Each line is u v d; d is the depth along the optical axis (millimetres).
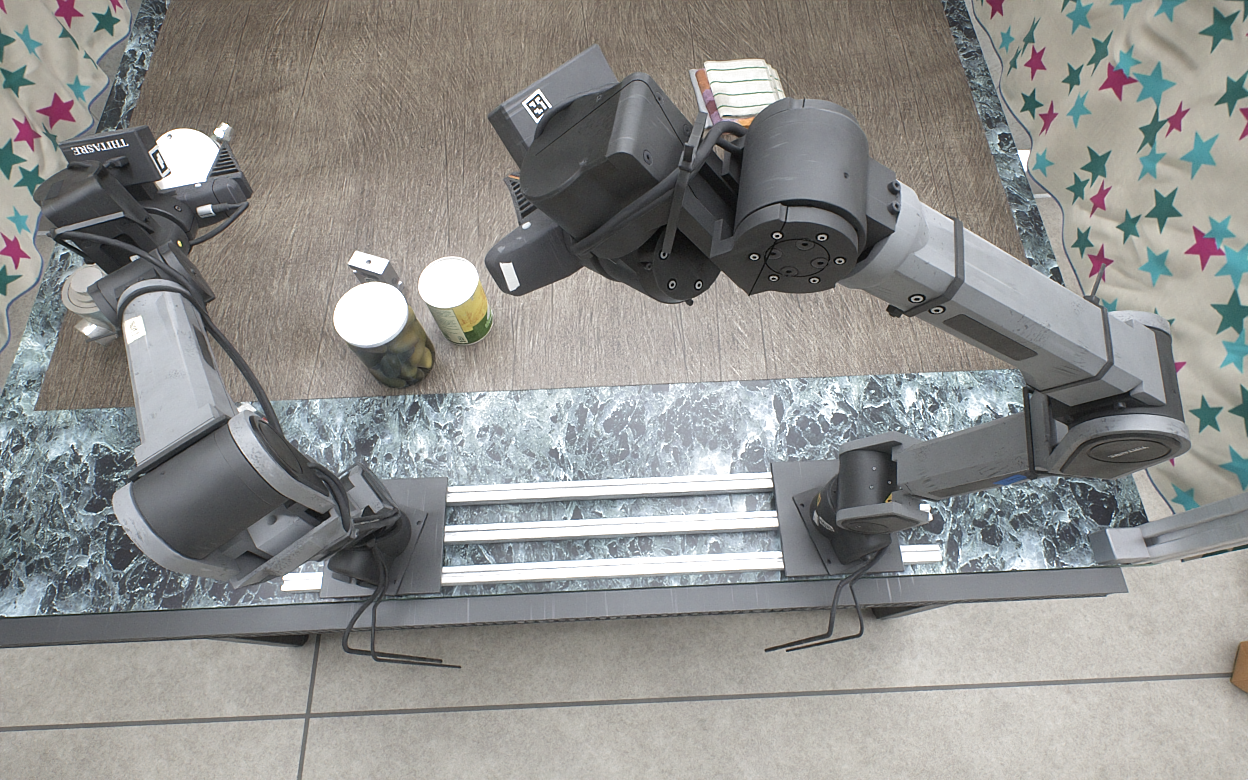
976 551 809
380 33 1170
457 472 853
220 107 1103
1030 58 1024
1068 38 948
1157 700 1536
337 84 1122
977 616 1611
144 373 459
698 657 1579
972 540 814
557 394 895
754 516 807
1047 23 982
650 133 290
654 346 922
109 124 1092
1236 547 730
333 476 463
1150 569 1652
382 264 900
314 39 1165
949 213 1007
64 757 1506
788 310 943
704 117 305
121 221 567
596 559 789
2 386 1873
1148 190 822
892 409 883
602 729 1520
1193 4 746
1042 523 822
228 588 798
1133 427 391
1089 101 902
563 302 951
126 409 891
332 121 1089
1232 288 723
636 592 796
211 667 1578
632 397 893
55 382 907
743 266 315
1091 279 931
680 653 1583
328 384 902
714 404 888
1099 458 430
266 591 797
